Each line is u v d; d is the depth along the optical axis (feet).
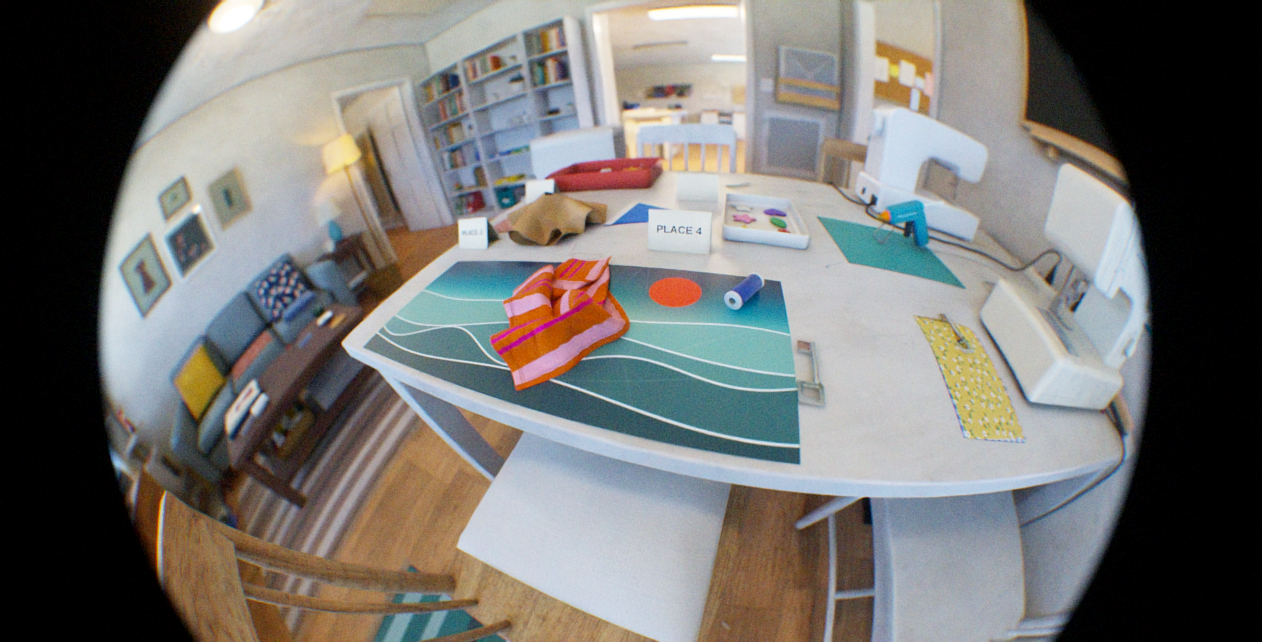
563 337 0.832
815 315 0.920
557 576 0.891
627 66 22.736
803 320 0.908
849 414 0.625
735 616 1.737
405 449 3.280
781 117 6.272
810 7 3.677
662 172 2.689
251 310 3.627
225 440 2.167
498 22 5.905
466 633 0.670
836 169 6.459
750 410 0.685
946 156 1.142
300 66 2.798
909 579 0.730
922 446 0.500
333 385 3.406
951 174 2.058
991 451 0.395
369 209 7.353
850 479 0.505
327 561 0.494
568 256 1.424
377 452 3.211
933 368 0.661
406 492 2.803
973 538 0.679
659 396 0.752
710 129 3.048
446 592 0.974
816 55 4.546
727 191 2.073
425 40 6.265
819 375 0.733
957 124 1.622
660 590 0.815
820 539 2.080
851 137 5.082
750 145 7.183
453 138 8.592
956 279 1.001
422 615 1.711
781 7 4.010
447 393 0.853
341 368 3.530
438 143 8.882
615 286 1.161
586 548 0.929
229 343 3.000
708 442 0.638
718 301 1.023
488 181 9.536
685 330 0.928
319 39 2.439
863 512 2.118
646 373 0.814
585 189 2.378
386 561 2.102
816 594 1.696
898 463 0.493
